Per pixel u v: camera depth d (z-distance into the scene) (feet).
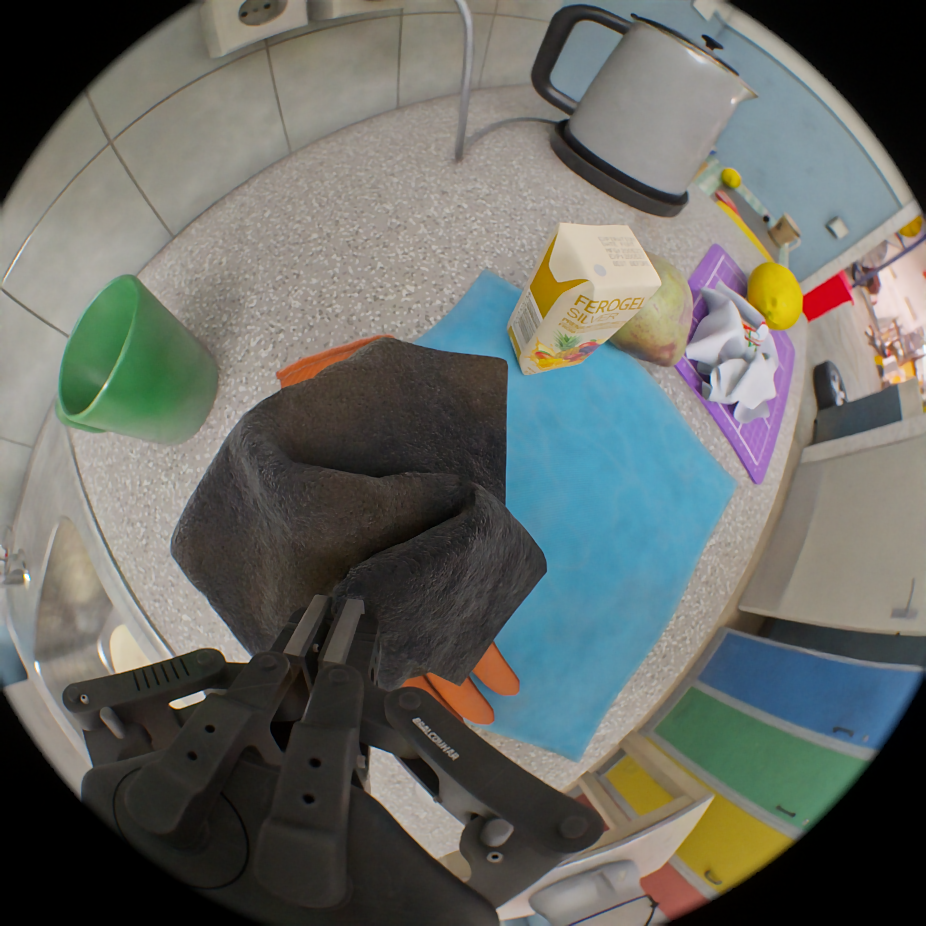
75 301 0.423
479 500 0.473
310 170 0.734
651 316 0.529
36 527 0.408
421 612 0.403
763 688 2.063
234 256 0.658
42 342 0.354
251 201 0.695
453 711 0.517
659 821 0.658
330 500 0.435
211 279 0.640
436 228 0.727
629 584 0.630
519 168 0.815
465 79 0.421
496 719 0.549
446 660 0.448
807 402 4.794
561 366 0.634
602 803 1.487
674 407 0.715
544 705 0.565
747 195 2.049
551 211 0.786
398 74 0.666
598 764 3.094
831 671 1.246
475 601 0.479
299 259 0.674
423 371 0.624
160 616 0.492
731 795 1.095
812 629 2.588
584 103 0.631
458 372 0.647
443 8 0.380
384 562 0.381
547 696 0.570
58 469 0.473
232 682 0.193
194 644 0.497
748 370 0.588
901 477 1.475
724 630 3.496
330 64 0.473
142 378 0.353
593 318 0.418
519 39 0.657
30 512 0.406
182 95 0.238
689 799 0.728
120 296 0.344
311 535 0.440
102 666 0.729
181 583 0.520
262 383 0.617
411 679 0.508
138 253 0.559
